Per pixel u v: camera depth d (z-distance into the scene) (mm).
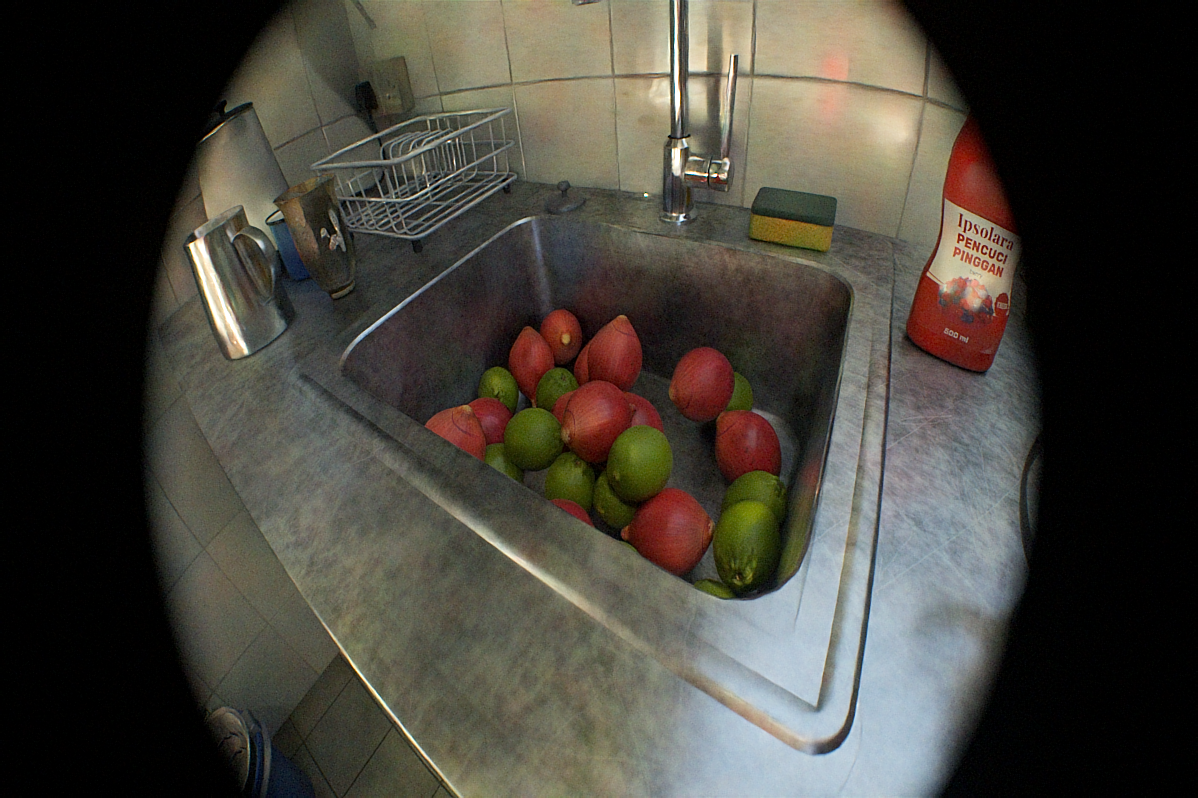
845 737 159
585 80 577
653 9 477
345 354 413
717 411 447
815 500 238
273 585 925
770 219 445
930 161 389
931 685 164
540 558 231
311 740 979
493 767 170
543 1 546
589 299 621
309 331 462
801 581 205
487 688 192
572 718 180
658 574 218
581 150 640
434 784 907
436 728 182
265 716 952
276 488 297
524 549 236
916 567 202
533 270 634
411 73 751
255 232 396
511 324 627
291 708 1023
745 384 497
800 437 492
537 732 178
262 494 294
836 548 214
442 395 542
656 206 568
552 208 597
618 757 168
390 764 940
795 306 452
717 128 511
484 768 170
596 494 424
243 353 444
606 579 220
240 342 437
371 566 244
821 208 430
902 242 442
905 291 373
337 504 280
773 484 378
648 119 556
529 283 639
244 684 888
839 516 226
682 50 422
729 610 201
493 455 456
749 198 533
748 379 528
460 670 199
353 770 931
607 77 558
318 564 248
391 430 321
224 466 322
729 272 479
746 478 394
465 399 578
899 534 215
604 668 193
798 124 455
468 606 221
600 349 478
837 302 407
